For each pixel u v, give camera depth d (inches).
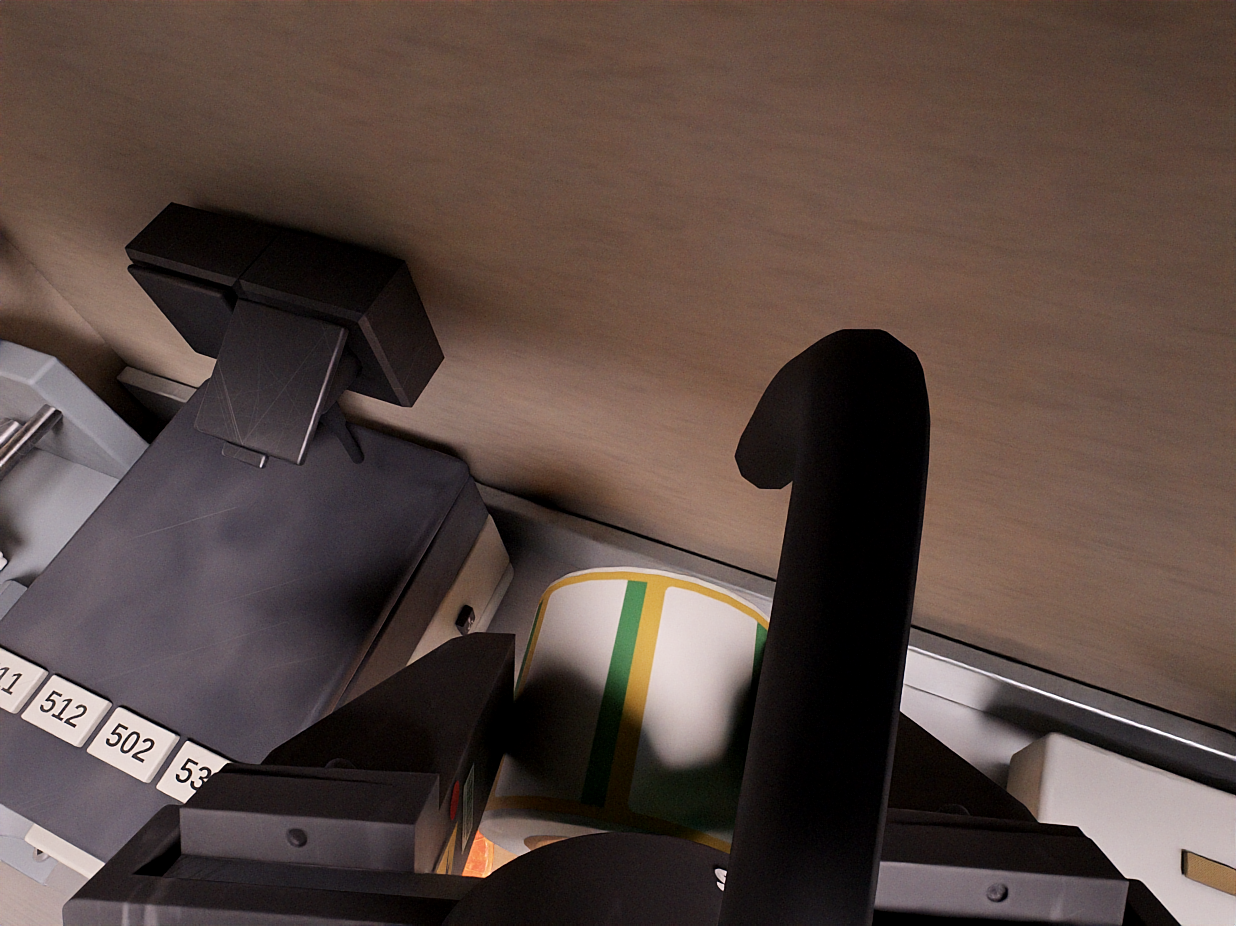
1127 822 15.44
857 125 9.06
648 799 6.36
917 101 8.56
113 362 25.57
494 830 7.22
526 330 15.15
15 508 19.36
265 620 15.33
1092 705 17.05
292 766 4.78
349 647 14.92
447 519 17.00
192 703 14.53
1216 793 15.60
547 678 7.34
